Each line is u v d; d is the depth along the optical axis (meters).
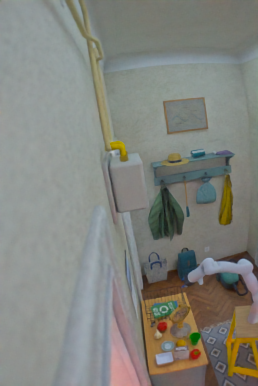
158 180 2.891
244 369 1.570
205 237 3.315
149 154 2.881
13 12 0.215
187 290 3.011
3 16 0.192
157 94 2.641
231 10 1.256
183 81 2.593
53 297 0.243
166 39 1.932
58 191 0.349
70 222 0.385
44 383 0.158
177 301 1.800
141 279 3.146
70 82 0.546
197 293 2.905
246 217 3.248
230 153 2.666
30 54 0.268
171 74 2.561
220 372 1.687
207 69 2.540
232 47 2.235
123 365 0.730
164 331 1.510
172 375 1.195
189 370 1.185
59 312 0.246
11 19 0.209
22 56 0.240
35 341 0.167
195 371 1.197
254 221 3.106
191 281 1.360
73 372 0.183
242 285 2.792
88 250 0.429
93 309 0.298
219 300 2.663
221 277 2.906
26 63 0.255
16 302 0.162
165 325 1.501
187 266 3.172
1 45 0.185
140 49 2.238
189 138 2.833
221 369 1.711
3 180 0.187
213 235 3.312
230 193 2.913
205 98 2.669
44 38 0.334
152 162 2.905
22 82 0.243
